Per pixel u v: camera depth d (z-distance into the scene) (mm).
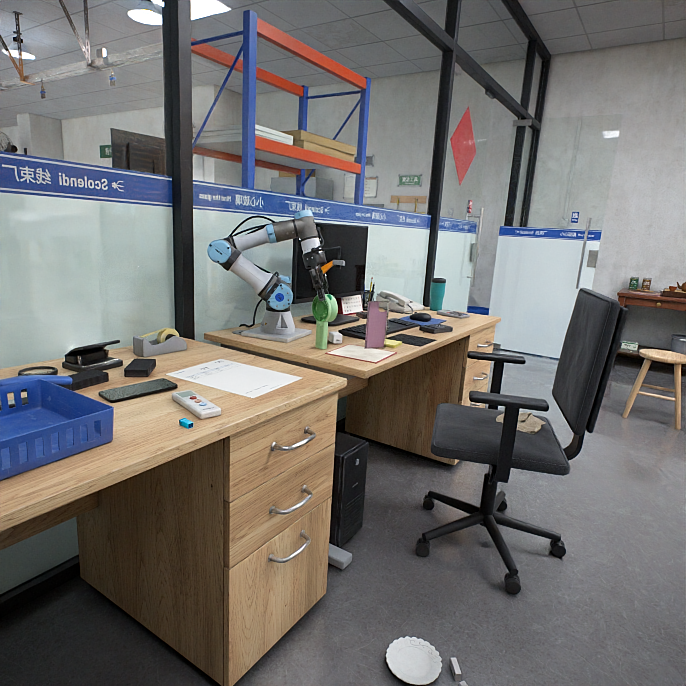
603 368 1484
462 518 1819
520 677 1295
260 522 1166
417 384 2447
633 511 2146
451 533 1906
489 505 1820
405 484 2259
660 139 4700
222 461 1051
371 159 6404
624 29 4390
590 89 4949
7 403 952
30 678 1210
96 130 9571
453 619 1478
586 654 1380
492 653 1365
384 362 1539
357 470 1772
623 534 1969
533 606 1550
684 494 2323
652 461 2663
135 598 1350
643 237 4902
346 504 1747
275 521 1217
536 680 1289
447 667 1312
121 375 1257
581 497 2238
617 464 2601
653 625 1502
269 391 1202
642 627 1491
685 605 1595
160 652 1304
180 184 1617
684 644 1436
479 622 1472
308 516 1344
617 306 1407
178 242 1669
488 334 2507
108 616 1412
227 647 1152
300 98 3080
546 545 1867
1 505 673
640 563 1794
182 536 1178
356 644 1367
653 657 1384
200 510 1122
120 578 1379
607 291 5153
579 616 1520
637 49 4687
